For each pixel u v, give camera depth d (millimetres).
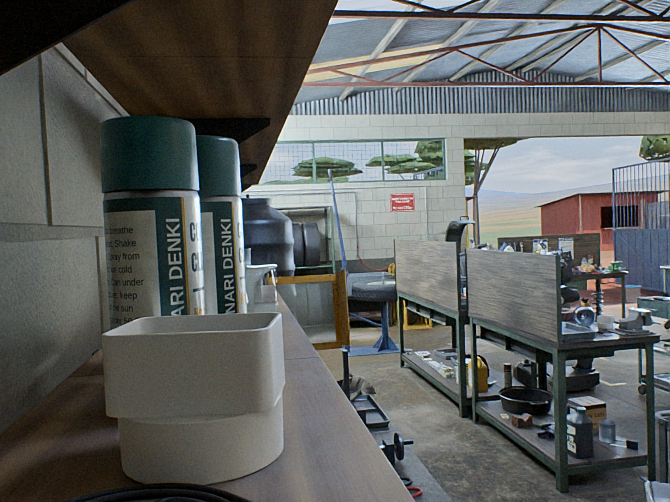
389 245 9735
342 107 9599
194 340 292
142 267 383
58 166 647
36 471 312
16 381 498
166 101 823
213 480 286
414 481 1583
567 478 3407
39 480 300
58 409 423
